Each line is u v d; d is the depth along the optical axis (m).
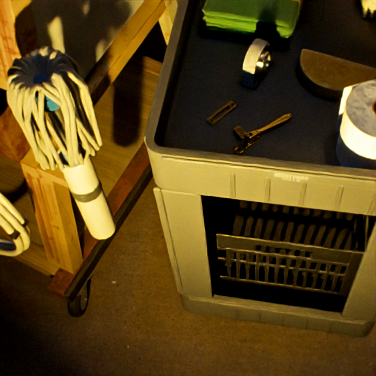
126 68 1.962
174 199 1.089
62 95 0.960
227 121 1.074
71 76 0.972
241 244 1.354
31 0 1.082
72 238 1.528
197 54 1.157
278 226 1.614
